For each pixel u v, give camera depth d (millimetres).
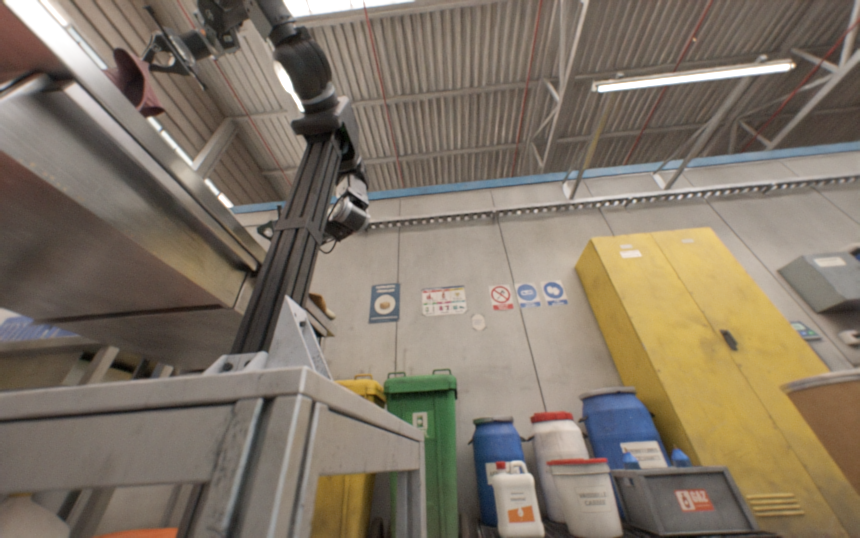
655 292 2146
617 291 2179
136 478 153
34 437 174
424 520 446
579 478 1331
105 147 439
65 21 5143
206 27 685
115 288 594
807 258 2411
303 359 379
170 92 7097
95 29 5590
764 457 1540
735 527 1185
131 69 627
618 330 2203
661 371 1830
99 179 428
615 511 1286
